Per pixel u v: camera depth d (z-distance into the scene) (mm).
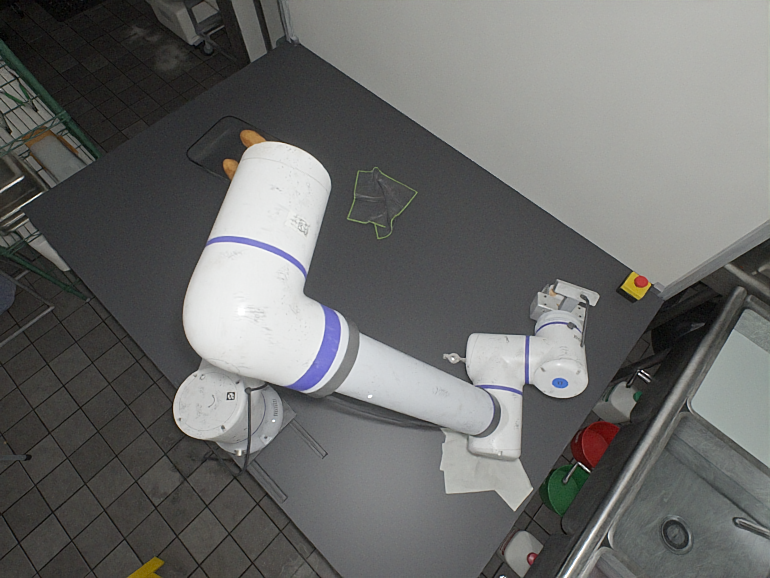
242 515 1788
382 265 1390
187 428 868
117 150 1567
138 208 1460
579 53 1033
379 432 1167
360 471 1124
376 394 559
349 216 1467
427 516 1083
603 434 1942
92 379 2014
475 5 1138
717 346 1202
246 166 482
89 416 1941
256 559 1723
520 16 1072
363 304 1329
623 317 1334
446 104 1479
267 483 1088
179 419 883
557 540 1188
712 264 1147
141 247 1395
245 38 2397
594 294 861
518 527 1797
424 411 627
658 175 1109
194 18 2749
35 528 1748
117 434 1912
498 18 1118
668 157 1057
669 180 1098
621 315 1337
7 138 1832
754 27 774
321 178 512
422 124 1649
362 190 1515
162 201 1475
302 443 1150
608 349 1287
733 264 1276
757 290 1259
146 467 1857
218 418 878
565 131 1216
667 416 1101
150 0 2899
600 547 986
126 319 1287
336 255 1402
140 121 2721
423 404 615
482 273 1387
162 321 1287
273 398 1127
